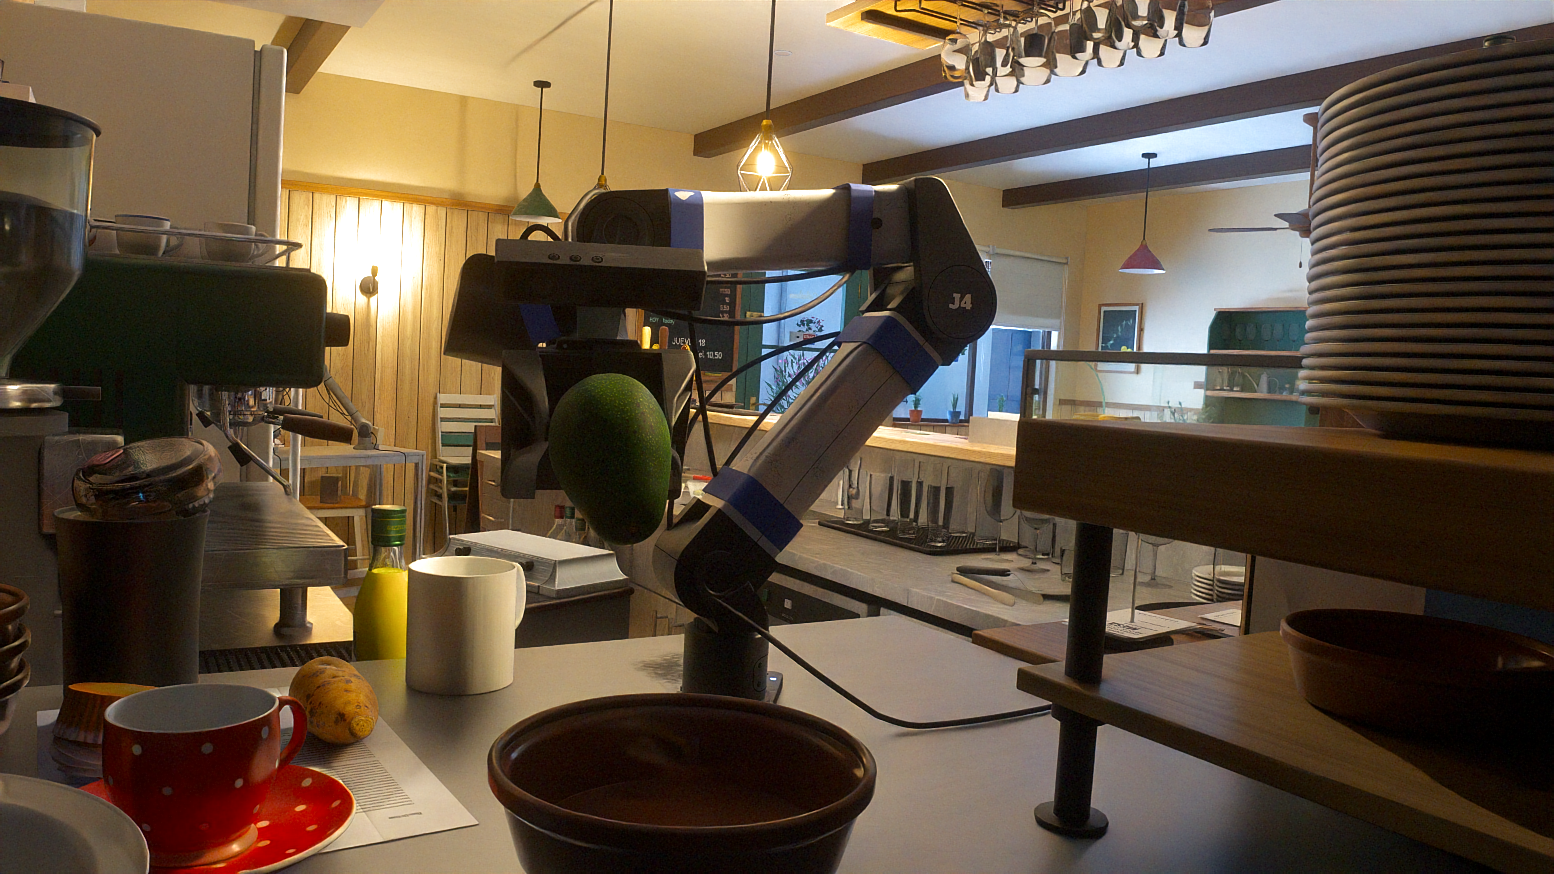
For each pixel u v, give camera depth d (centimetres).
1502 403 57.1
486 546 281.1
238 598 154.8
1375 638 66.0
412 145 613.6
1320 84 478.2
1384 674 54.3
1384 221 61.4
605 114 434.6
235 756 50.6
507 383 63.6
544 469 68.1
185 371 125.4
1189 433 53.6
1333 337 65.8
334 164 592.7
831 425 79.2
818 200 77.5
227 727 50.3
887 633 110.2
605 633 272.7
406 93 609.4
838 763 44.7
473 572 89.8
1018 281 860.1
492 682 83.7
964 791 68.7
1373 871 59.0
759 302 740.5
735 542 76.5
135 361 122.5
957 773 71.9
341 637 137.6
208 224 133.6
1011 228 853.8
